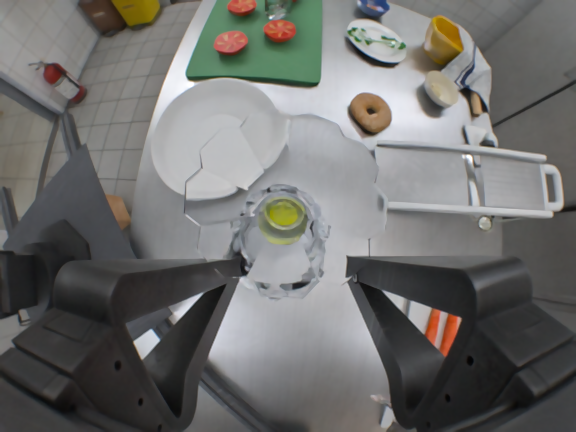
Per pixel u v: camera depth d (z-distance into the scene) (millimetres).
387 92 444
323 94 427
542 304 923
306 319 383
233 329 370
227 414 347
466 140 457
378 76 447
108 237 327
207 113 393
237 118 400
